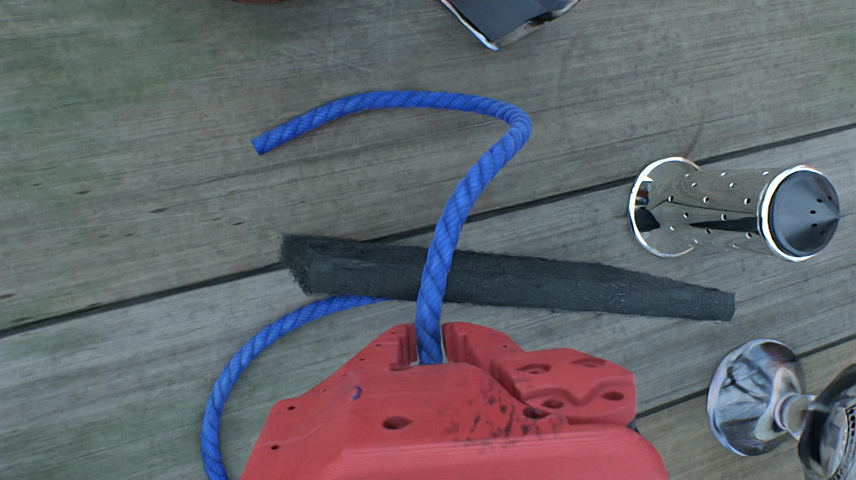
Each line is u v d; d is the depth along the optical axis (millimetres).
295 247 206
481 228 288
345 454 84
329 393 113
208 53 246
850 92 347
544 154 294
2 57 225
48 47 229
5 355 234
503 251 292
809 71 337
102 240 241
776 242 238
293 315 259
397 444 85
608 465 84
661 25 306
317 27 257
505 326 296
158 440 254
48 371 239
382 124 269
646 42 305
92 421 246
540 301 202
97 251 240
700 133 319
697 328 330
